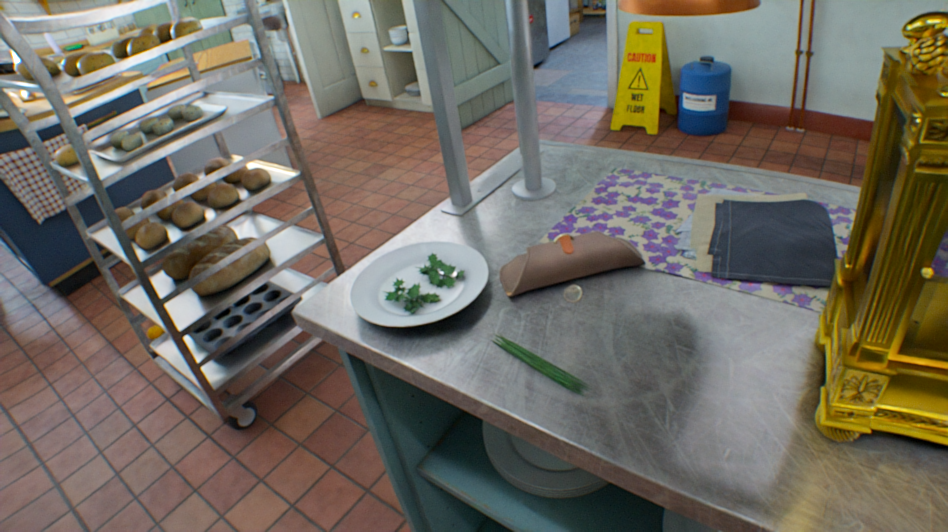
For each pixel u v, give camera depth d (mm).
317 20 4130
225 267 1592
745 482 396
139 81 1579
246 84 2995
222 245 1667
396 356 568
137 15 5342
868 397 372
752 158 2784
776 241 610
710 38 3070
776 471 398
